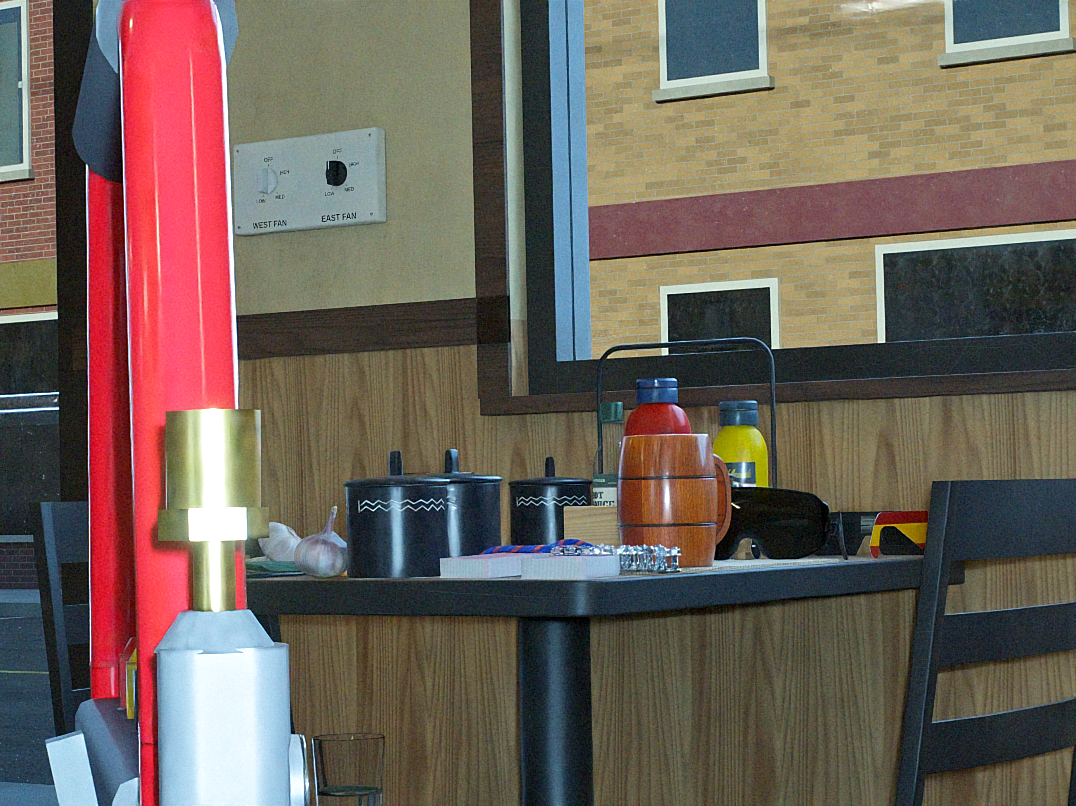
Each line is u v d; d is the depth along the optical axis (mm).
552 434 3331
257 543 3301
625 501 2570
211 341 675
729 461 3020
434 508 2509
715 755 3186
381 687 3481
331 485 3536
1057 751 2932
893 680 3050
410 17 3473
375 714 3486
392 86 3488
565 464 3319
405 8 3478
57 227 3832
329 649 3533
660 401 3082
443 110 3439
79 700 3002
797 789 3120
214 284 680
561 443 3323
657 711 3234
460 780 3404
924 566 2315
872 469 3071
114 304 937
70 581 3804
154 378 671
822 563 2691
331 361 3540
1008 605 2969
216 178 689
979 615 2374
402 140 3477
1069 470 2930
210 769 584
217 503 589
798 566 2635
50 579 2992
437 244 3441
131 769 696
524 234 3403
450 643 3418
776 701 3139
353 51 3528
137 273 680
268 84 3612
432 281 3445
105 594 957
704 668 3197
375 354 3497
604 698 3279
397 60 3484
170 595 656
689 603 2462
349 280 3525
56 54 3839
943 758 2350
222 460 590
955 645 2346
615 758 3268
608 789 3273
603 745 3279
